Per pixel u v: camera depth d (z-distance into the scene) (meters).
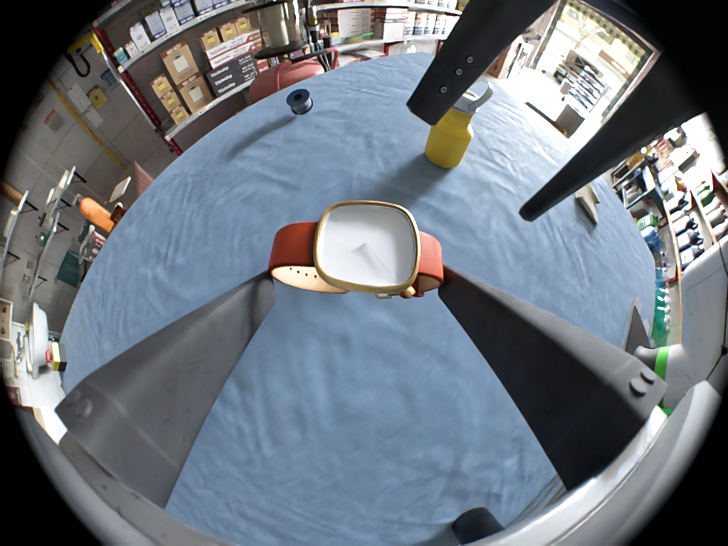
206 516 0.146
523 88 2.300
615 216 0.354
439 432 0.223
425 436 0.222
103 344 0.224
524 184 0.347
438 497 0.189
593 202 0.352
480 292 0.070
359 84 0.439
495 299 0.061
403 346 0.257
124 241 0.296
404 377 0.246
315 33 0.483
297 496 0.187
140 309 0.255
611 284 0.288
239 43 0.566
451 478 0.199
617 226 0.343
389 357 0.253
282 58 0.616
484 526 0.129
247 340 0.073
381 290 0.077
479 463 0.204
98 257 0.283
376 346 0.257
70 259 0.505
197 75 0.569
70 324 0.218
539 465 0.191
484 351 0.065
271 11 0.363
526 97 2.150
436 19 1.068
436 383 0.243
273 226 0.302
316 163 0.340
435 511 0.179
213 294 0.270
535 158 0.380
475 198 0.326
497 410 0.229
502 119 0.422
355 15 0.801
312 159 0.343
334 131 0.368
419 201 0.319
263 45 0.585
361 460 0.211
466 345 0.258
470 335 0.076
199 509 0.149
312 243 0.084
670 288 0.576
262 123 0.385
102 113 0.319
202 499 0.160
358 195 0.320
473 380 0.244
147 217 0.313
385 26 0.942
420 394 0.239
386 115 0.389
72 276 0.554
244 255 0.288
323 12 0.748
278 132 0.371
